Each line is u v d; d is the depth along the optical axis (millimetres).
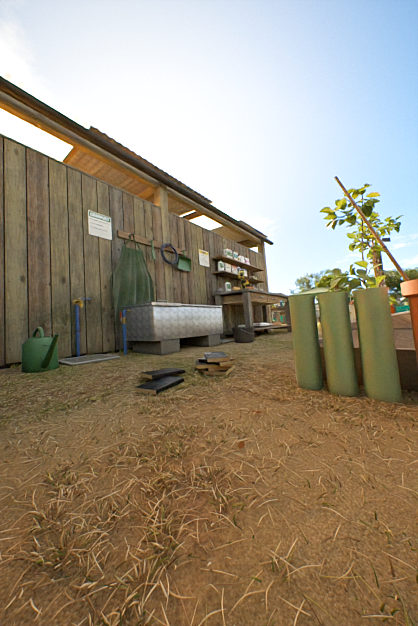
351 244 1309
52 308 1709
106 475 381
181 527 274
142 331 1823
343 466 386
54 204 1791
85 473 385
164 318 1835
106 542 268
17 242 1583
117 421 586
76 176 1946
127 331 1970
